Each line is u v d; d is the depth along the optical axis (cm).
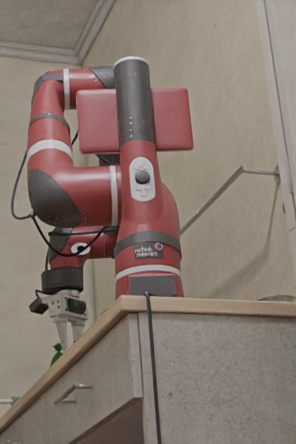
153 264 196.3
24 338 371.8
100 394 192.1
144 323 179.9
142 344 178.1
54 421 223.2
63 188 210.8
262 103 257.2
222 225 275.9
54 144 222.2
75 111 420.4
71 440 209.1
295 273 172.5
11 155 401.5
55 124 227.8
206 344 182.4
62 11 400.4
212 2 294.4
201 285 287.1
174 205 210.2
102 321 189.1
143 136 211.2
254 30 265.0
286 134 179.7
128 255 198.3
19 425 255.9
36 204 212.5
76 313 243.4
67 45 423.8
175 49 321.5
